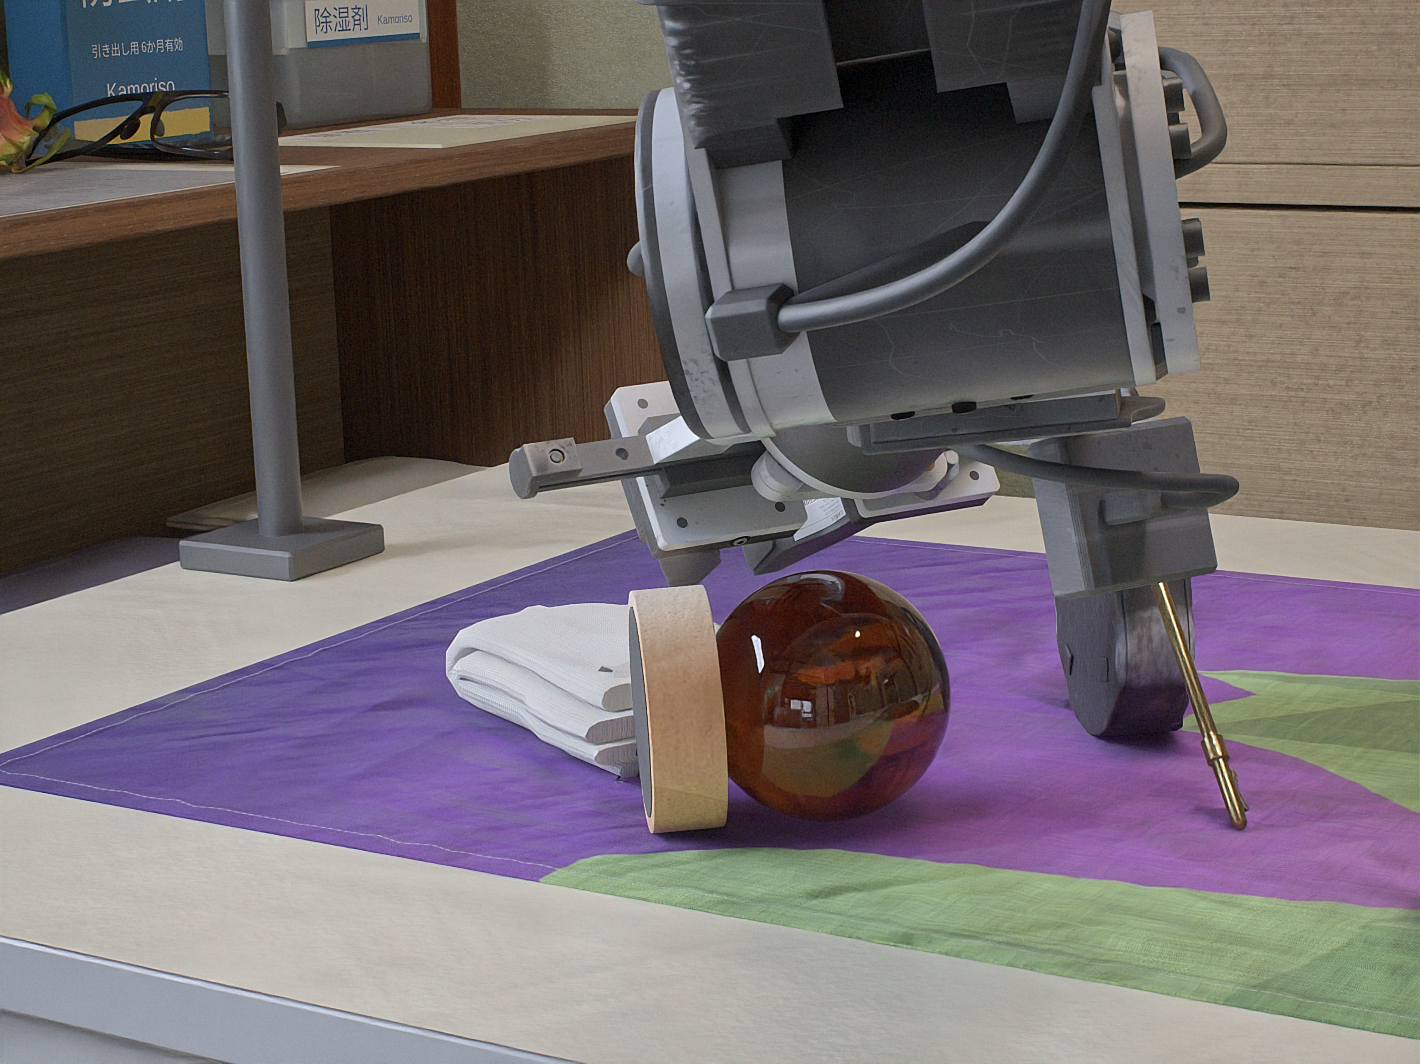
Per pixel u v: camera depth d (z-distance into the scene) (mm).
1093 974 682
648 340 1928
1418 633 984
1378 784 819
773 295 427
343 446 2080
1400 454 1297
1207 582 1069
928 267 405
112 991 721
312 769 872
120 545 1744
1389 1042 637
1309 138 1290
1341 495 1316
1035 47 412
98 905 759
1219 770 788
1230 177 1313
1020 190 396
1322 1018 650
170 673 996
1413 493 1298
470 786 849
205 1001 704
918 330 436
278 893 764
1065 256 428
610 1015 670
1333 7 1273
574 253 1945
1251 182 1308
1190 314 432
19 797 857
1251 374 1327
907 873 758
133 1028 719
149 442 1900
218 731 917
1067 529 633
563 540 1187
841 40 445
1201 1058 633
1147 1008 662
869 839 787
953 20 410
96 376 1852
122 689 977
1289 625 1001
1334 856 759
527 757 877
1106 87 417
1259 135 1302
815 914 730
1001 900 735
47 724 936
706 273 446
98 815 837
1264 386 1325
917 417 560
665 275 437
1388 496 1304
